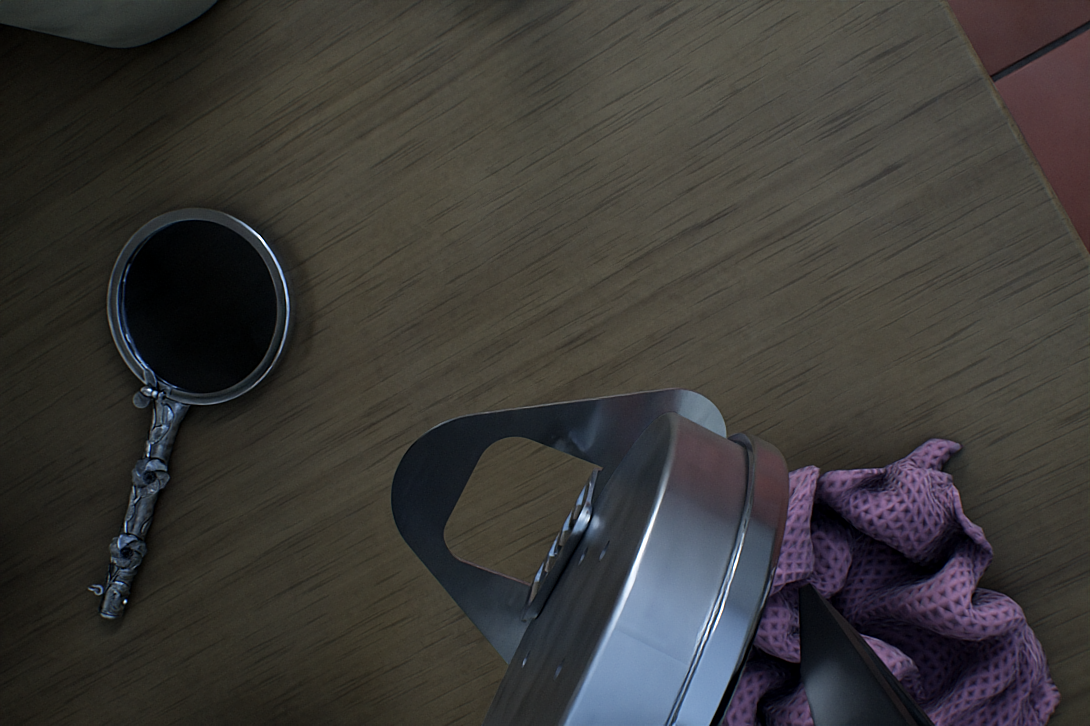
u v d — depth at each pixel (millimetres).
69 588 535
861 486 446
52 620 538
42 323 528
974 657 452
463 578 225
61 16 443
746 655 150
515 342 488
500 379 490
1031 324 450
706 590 154
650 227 474
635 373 479
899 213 456
